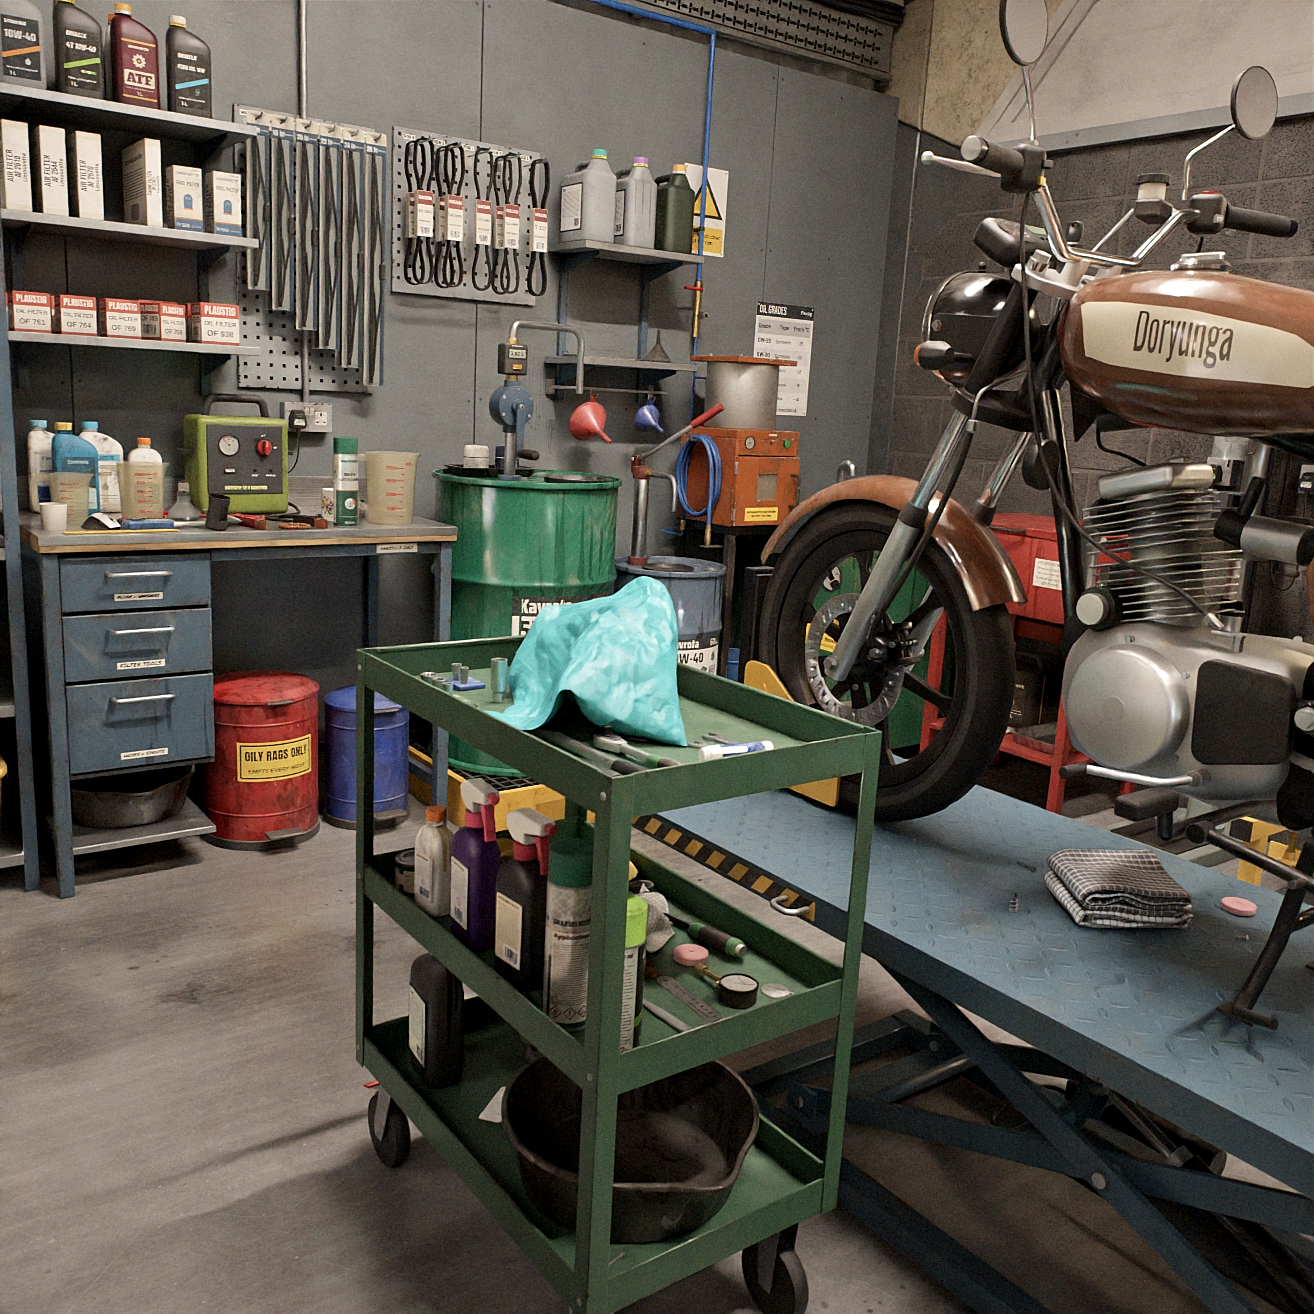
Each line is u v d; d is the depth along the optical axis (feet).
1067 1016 4.972
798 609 7.530
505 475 11.413
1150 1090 4.610
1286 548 5.046
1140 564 5.521
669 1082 6.139
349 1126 6.999
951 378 6.328
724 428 13.760
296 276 11.349
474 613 11.627
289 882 10.302
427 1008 6.167
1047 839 7.030
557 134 12.985
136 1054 7.609
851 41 15.286
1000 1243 6.317
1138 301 5.075
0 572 10.664
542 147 12.912
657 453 14.618
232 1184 6.445
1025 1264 6.172
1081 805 13.502
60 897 9.737
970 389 5.977
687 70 13.782
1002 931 5.751
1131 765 5.315
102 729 9.679
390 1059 6.523
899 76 15.742
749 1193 5.587
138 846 10.892
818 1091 6.951
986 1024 8.565
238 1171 6.552
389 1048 6.629
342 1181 6.518
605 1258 4.725
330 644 12.629
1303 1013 5.109
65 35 9.461
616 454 14.269
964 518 6.448
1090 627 5.607
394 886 6.357
